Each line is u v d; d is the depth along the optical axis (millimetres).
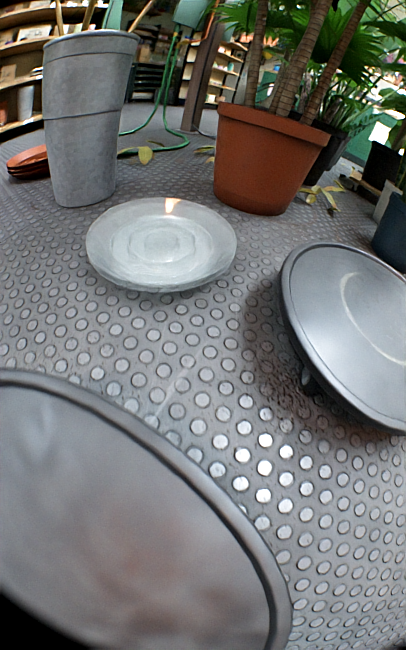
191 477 117
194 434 220
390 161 964
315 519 175
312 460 226
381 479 215
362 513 181
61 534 61
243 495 186
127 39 207
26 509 60
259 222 561
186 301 338
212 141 1144
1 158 598
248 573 78
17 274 272
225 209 564
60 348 231
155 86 3398
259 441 231
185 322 313
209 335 310
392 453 244
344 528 167
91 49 176
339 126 1141
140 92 3347
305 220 650
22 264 287
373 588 94
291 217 636
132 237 403
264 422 248
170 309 320
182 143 982
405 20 374
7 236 314
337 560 136
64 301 275
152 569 68
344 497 196
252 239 497
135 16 1779
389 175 1020
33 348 216
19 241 316
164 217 474
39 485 78
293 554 143
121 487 102
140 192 531
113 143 394
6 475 68
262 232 530
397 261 599
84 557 56
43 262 305
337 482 210
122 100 335
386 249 607
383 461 234
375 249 651
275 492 193
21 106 761
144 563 70
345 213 824
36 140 818
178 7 490
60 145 304
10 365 188
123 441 124
